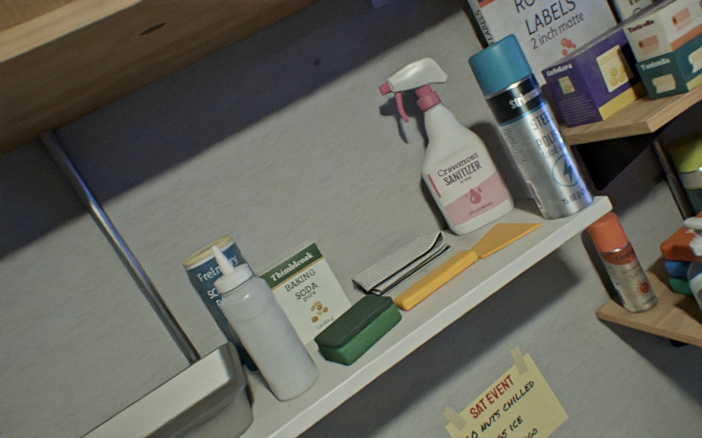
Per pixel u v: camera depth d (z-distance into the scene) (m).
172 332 0.748
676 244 0.862
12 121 0.590
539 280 0.952
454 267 0.671
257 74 0.797
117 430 0.713
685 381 1.053
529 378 0.948
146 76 0.702
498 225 0.754
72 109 0.668
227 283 0.576
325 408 0.564
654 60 0.690
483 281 0.620
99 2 0.457
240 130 0.791
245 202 0.795
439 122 0.775
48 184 0.719
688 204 1.018
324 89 0.828
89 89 0.626
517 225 0.716
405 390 0.879
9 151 0.699
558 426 0.969
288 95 0.812
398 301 0.658
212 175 0.781
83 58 0.522
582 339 0.981
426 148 0.882
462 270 0.675
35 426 0.721
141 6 0.476
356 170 0.847
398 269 0.750
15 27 0.439
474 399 0.917
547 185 0.665
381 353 0.585
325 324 0.737
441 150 0.777
